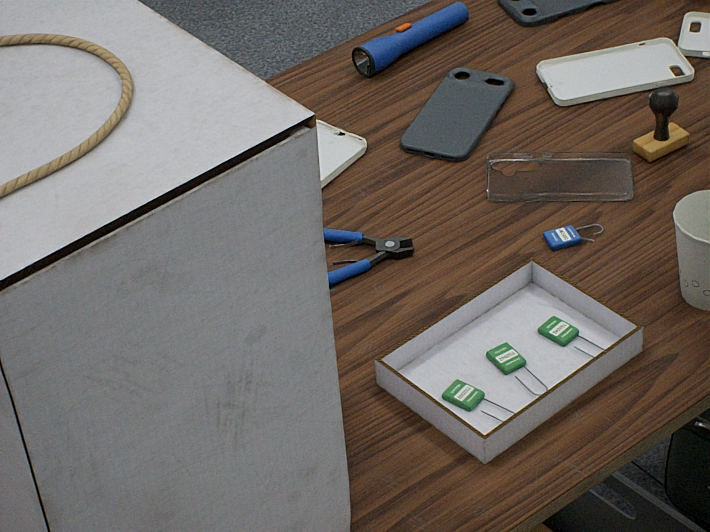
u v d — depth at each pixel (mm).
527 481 1387
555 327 1515
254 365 1167
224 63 1142
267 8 3482
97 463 1107
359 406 1470
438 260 1618
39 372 1033
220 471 1197
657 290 1561
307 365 1208
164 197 1033
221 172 1057
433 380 1483
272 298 1147
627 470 2407
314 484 1284
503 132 1776
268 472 1236
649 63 1853
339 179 1731
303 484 1274
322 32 3393
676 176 1695
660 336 1512
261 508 1252
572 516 2230
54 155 1071
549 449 1413
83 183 1045
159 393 1114
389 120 1808
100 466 1110
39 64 1158
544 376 1477
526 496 1374
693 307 1540
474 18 1958
